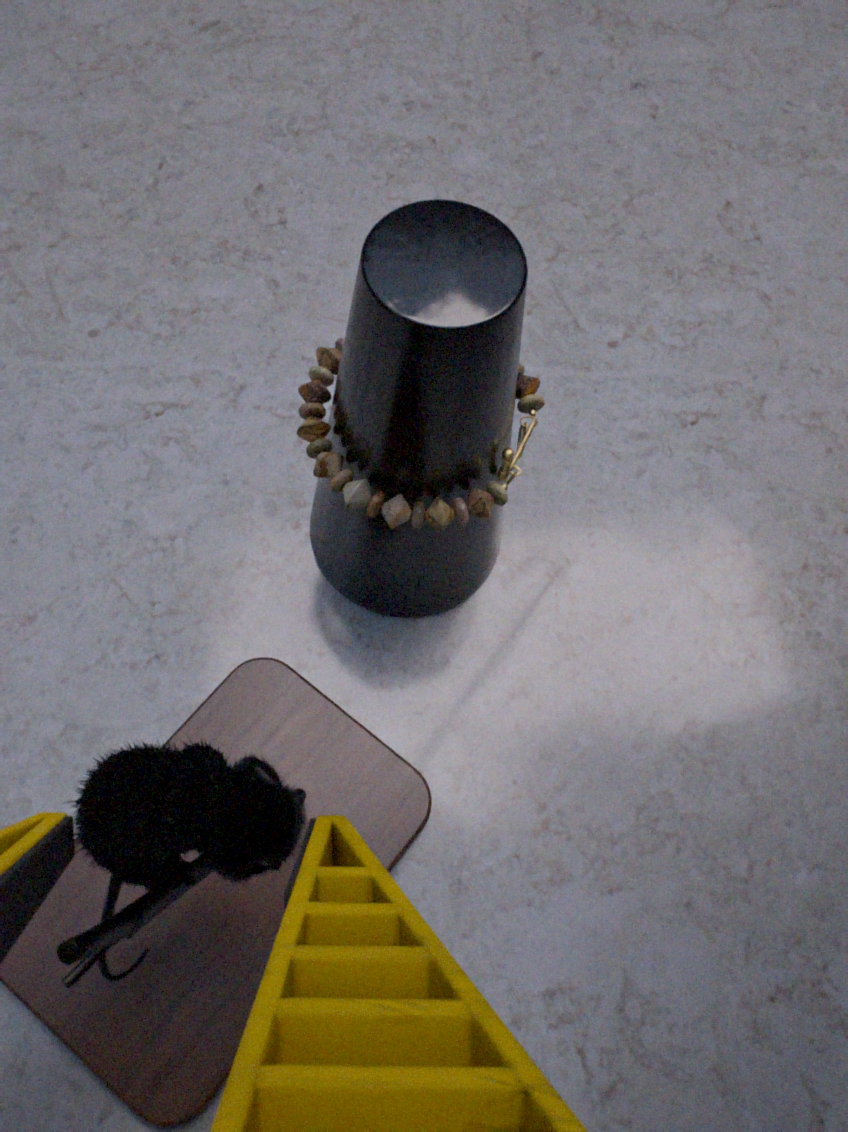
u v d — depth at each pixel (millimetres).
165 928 193
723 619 235
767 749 222
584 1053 194
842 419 262
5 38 300
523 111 302
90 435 244
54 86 293
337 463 185
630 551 241
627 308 272
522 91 305
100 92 293
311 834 140
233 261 270
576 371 262
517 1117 80
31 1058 187
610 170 294
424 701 222
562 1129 74
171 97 294
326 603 230
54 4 308
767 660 231
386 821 205
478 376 159
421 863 207
